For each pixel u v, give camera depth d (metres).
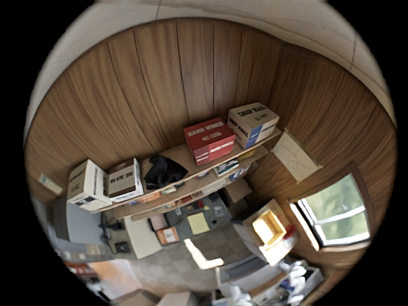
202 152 0.500
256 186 1.469
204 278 0.967
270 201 1.103
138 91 0.327
